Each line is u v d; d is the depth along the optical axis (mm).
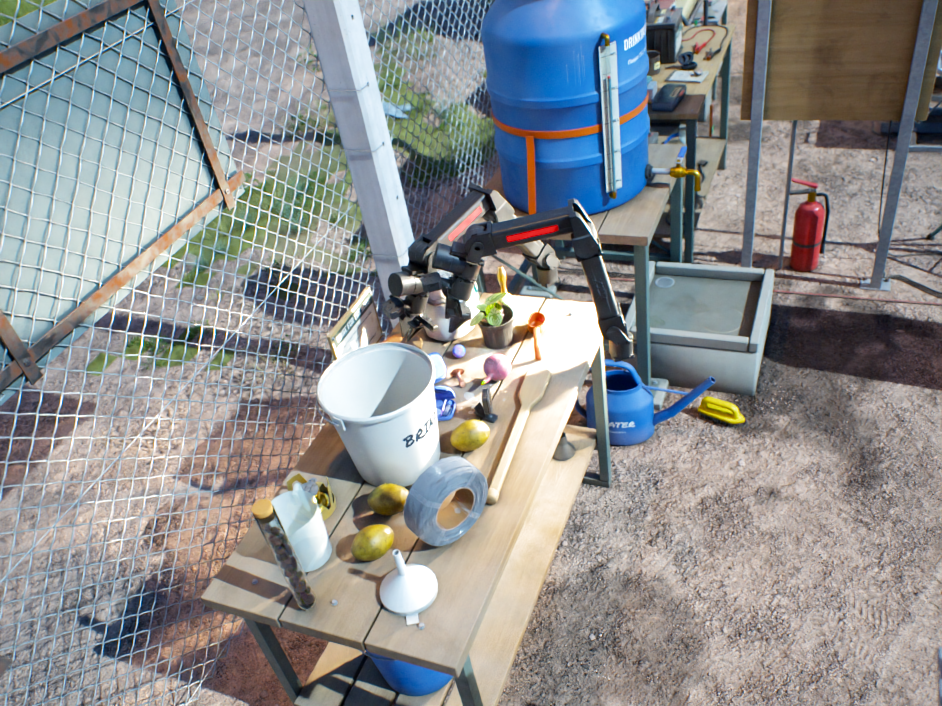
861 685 2085
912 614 2209
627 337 2097
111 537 2932
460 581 1683
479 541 1755
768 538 2473
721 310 3036
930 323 3090
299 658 2420
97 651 2559
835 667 2133
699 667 2194
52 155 1680
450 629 1600
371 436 1781
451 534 1738
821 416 2819
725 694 2126
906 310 3170
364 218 2760
